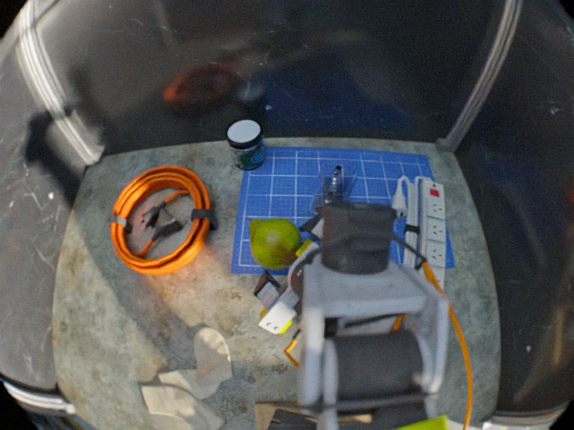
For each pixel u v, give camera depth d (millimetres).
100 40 285
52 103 345
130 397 302
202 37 350
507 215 393
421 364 101
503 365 308
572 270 183
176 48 360
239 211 504
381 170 557
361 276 166
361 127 574
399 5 290
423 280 145
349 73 439
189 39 348
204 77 432
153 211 468
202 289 429
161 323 391
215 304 416
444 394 313
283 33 361
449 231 485
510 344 312
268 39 371
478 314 390
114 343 357
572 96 142
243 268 448
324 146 592
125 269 438
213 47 373
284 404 94
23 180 298
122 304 401
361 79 451
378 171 555
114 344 356
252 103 505
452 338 372
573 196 193
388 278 161
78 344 337
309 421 293
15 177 266
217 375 339
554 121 216
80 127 473
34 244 338
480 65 363
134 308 400
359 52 394
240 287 433
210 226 489
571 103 152
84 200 521
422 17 302
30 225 328
